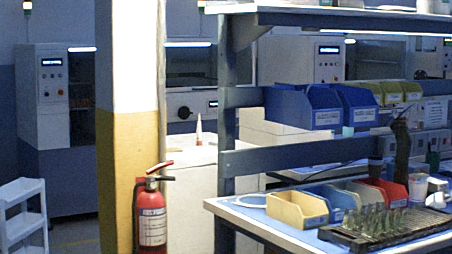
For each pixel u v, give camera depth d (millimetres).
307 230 1843
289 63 5788
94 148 4551
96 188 4604
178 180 2570
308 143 2371
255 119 3101
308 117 1993
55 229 4517
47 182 4392
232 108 2164
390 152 2559
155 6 2106
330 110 2017
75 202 4529
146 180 2097
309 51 5515
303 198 1982
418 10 2314
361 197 2103
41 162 4347
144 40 2104
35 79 4244
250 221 1938
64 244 4193
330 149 2434
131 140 2131
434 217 1869
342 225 1779
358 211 1976
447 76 6772
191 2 5854
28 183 3622
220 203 2135
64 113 4393
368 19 2085
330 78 5657
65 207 4492
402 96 2395
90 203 4595
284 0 1927
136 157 2150
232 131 2212
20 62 4647
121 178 2131
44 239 3645
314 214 1940
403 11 2243
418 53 7119
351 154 2500
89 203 4590
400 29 2176
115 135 2097
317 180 2811
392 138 2554
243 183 2749
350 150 2493
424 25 2243
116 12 2035
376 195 2040
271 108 2170
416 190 2090
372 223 1685
